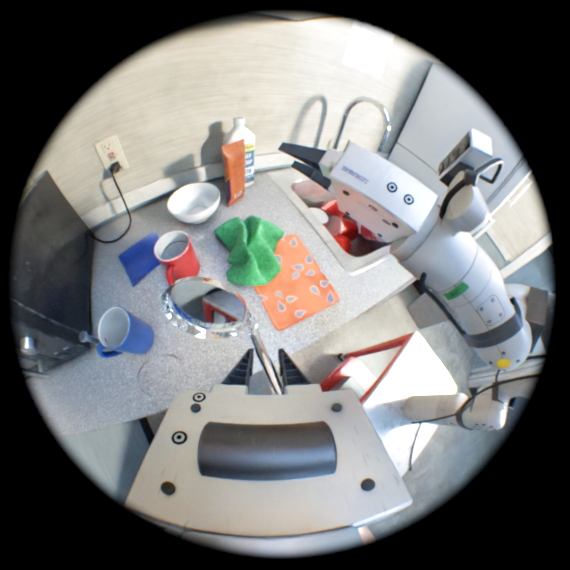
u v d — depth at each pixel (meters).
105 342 0.229
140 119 0.278
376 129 0.638
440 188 0.633
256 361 0.338
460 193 0.092
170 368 0.306
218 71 0.266
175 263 0.320
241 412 0.085
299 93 0.406
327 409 0.089
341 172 0.120
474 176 0.073
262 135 0.508
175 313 0.198
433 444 0.900
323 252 0.479
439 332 1.409
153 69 0.183
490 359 0.111
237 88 0.332
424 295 1.267
